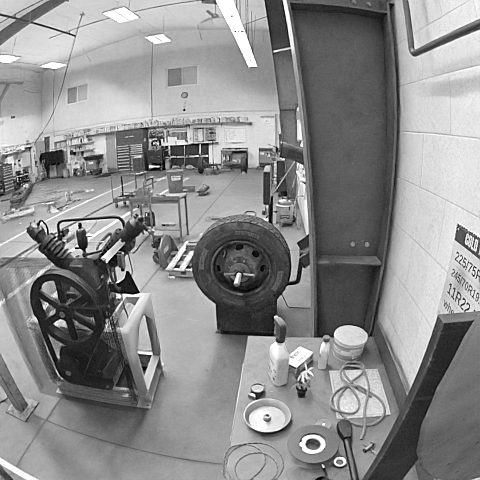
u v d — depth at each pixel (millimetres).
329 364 1222
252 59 10020
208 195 8952
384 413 916
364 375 1132
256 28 12287
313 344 1358
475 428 153
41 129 15263
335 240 1445
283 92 7380
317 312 1584
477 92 571
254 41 12951
